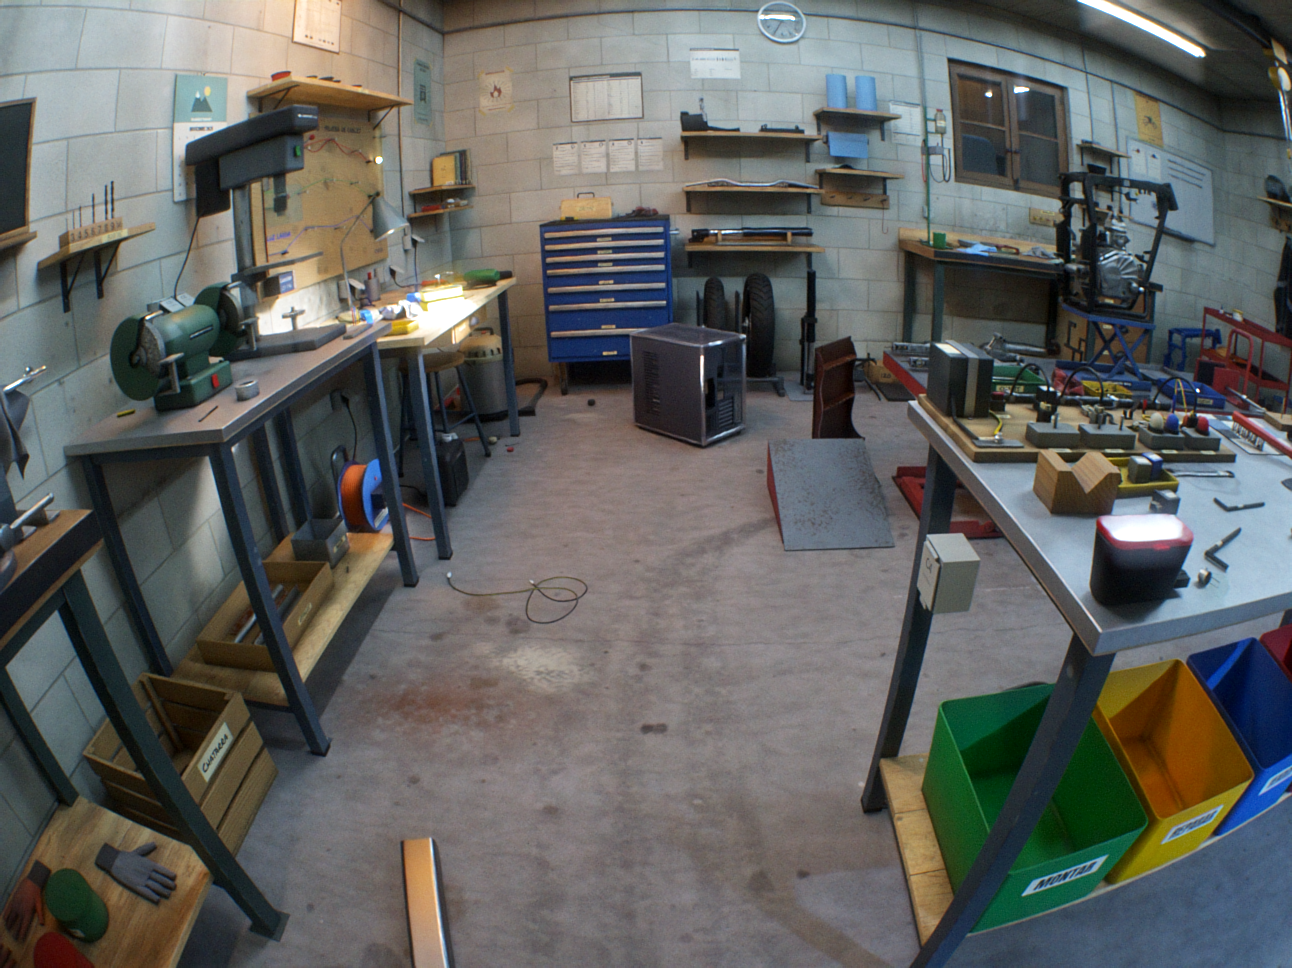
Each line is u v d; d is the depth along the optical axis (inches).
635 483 113.61
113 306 50.30
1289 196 101.83
